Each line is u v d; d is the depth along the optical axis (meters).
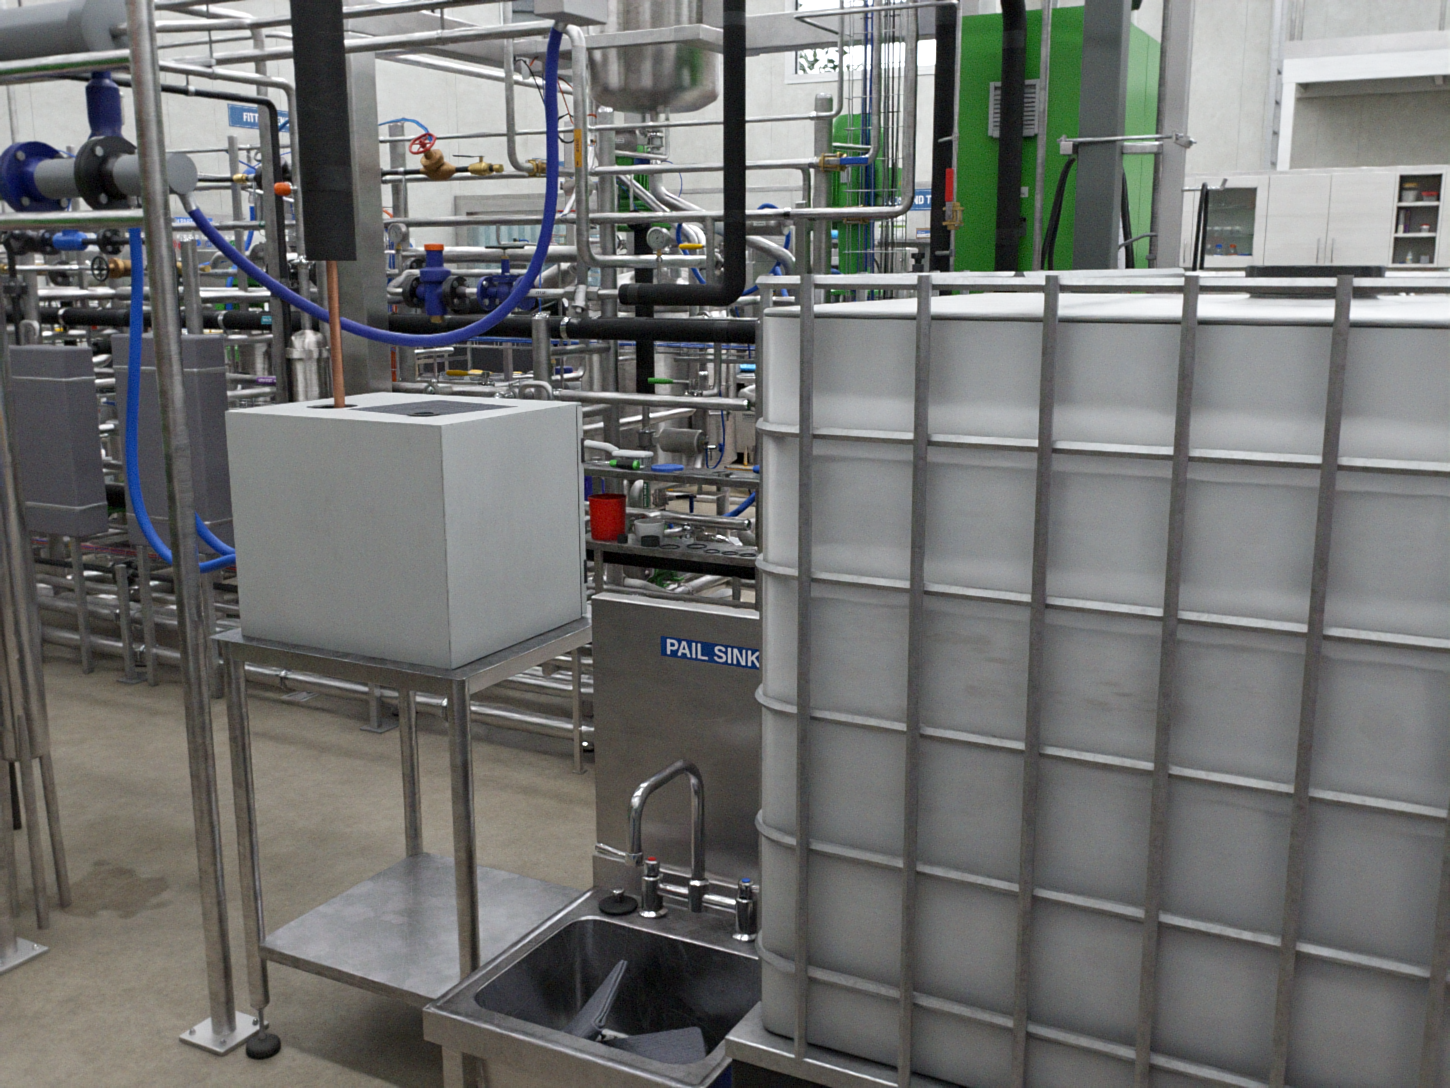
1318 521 1.357
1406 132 12.919
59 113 9.371
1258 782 1.441
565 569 2.758
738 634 2.252
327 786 4.339
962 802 1.621
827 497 1.632
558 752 4.636
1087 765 1.542
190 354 4.941
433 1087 2.751
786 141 14.953
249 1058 2.853
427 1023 2.065
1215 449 1.406
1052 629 1.532
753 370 8.225
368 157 4.678
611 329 4.503
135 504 2.917
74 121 9.476
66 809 4.161
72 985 3.144
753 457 11.281
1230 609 1.439
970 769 1.608
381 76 12.083
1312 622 1.375
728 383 5.702
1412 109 12.863
